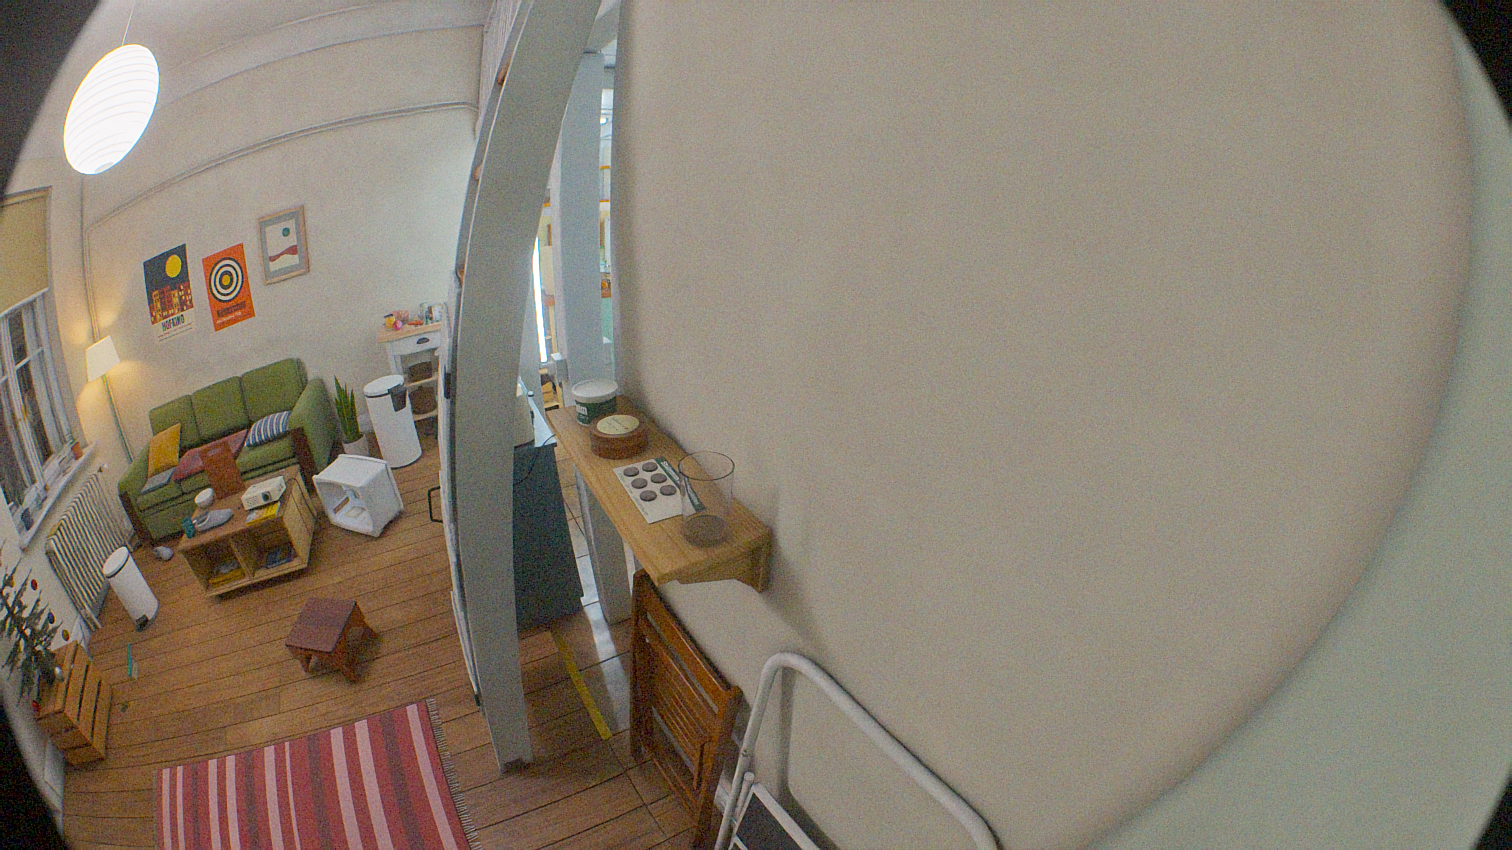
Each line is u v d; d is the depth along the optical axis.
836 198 0.406
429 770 1.235
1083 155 0.229
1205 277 0.194
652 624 1.289
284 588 1.743
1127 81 0.185
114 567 0.886
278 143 1.816
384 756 1.217
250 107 1.489
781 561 0.639
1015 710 0.375
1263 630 0.191
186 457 1.781
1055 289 0.276
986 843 0.404
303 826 0.828
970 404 0.356
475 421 0.873
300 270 2.373
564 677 1.727
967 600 0.401
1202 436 0.218
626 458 0.766
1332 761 0.077
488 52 2.339
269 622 1.532
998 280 0.309
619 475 0.719
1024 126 0.252
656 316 0.766
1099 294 0.253
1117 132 0.205
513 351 0.866
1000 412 0.336
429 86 2.386
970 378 0.350
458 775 1.259
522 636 1.869
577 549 2.399
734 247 0.549
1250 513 0.198
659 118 0.614
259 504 1.620
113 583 0.866
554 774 1.358
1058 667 0.332
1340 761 0.071
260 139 1.689
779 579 0.655
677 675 1.053
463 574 0.983
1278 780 0.111
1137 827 0.243
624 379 0.959
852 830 0.684
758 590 0.679
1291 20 0.078
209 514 1.422
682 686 1.041
